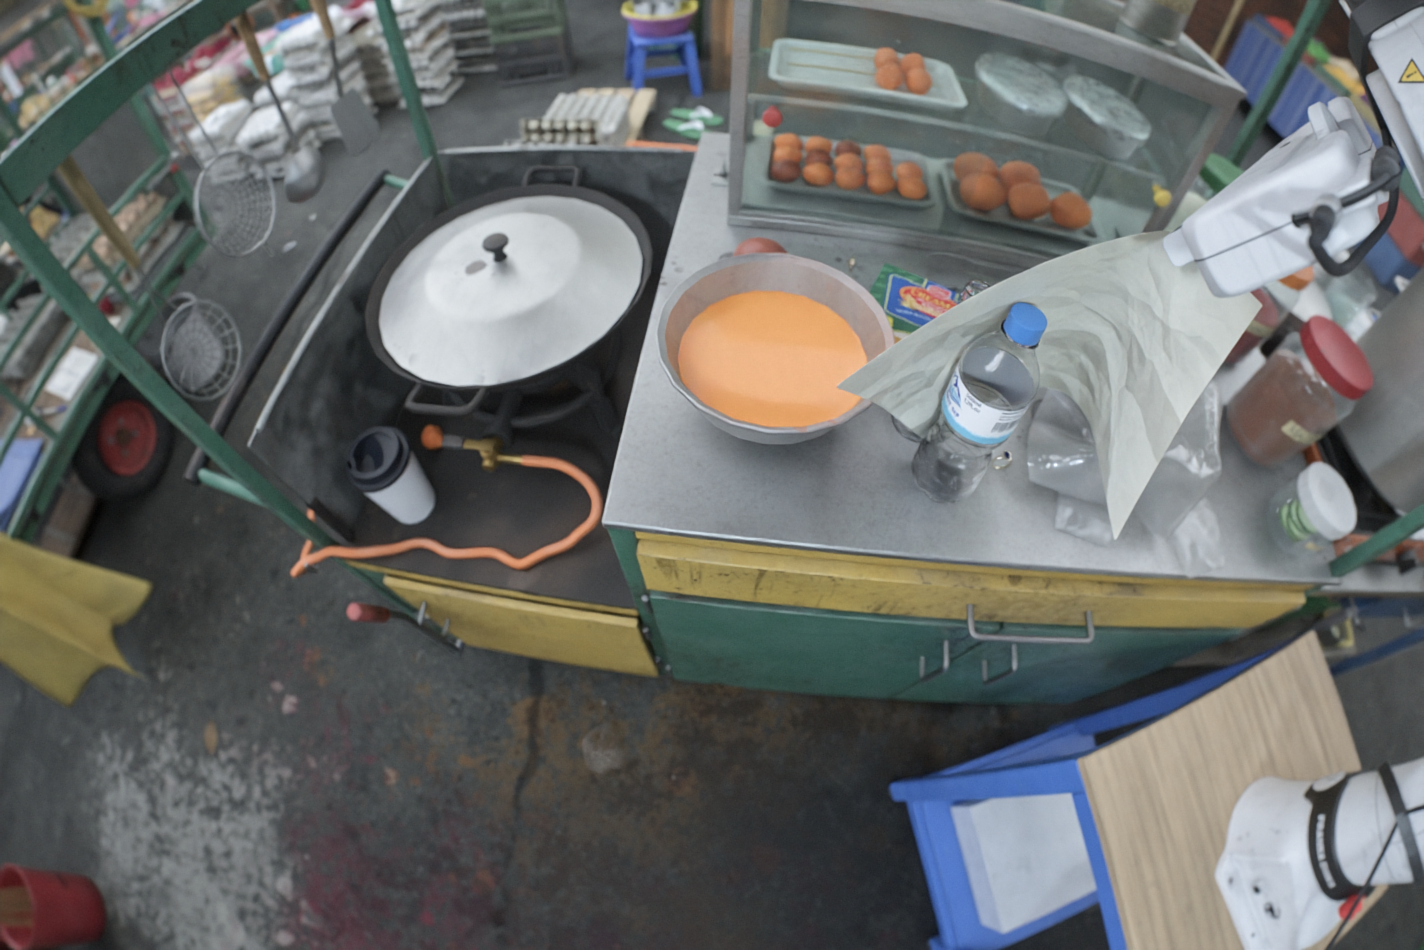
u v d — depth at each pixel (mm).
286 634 1244
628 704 1221
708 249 670
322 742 1123
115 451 1263
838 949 967
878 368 390
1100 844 464
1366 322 734
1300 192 137
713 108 2471
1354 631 1268
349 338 700
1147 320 309
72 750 986
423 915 958
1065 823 875
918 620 622
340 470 718
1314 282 682
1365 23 116
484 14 2457
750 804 1122
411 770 1115
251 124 2118
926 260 661
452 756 1140
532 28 2501
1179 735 498
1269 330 551
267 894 922
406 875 998
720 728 1202
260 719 1130
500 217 735
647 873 1044
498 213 751
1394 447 432
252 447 541
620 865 1049
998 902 811
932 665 783
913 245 684
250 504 1419
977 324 383
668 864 1055
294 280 1891
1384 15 106
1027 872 835
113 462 1254
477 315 641
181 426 455
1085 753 520
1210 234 172
